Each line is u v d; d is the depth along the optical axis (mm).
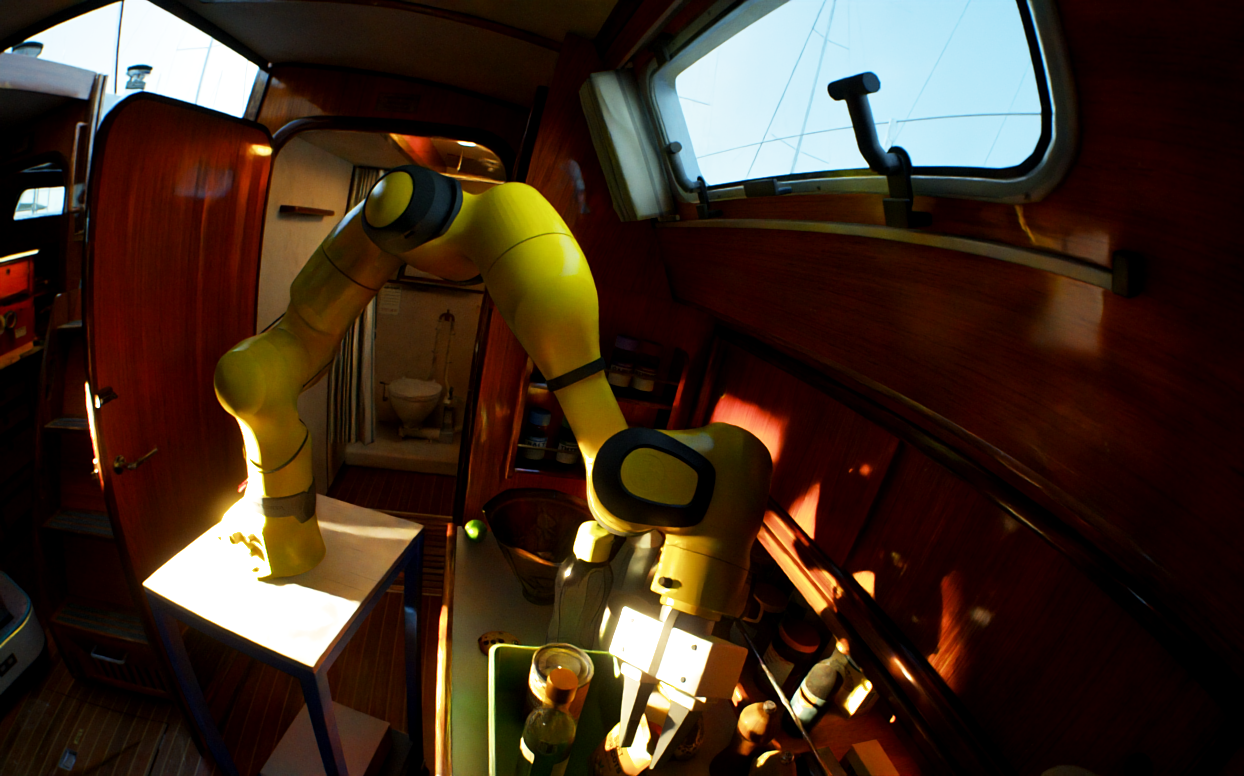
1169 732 192
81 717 972
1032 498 332
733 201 520
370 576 795
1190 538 146
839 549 592
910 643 474
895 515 520
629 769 512
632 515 456
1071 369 204
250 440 616
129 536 783
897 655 452
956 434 331
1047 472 251
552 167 733
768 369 771
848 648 518
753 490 467
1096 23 73
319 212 1430
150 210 603
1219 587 127
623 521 468
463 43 728
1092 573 262
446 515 2734
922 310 318
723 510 461
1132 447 176
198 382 987
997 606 379
